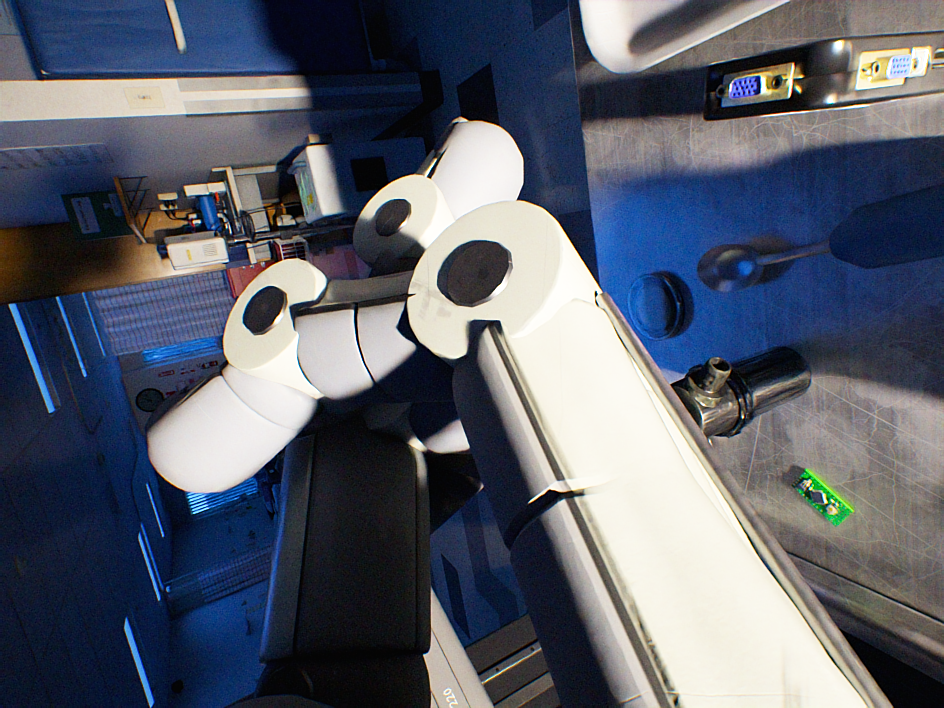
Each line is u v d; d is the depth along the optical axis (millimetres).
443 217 130
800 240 333
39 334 6305
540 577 52
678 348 436
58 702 4078
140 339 7241
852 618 335
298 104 2319
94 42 2217
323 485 106
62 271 4688
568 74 1838
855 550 354
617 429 57
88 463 6767
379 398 87
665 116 394
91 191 3467
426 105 2629
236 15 2423
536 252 68
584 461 55
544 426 57
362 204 2606
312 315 85
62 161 2584
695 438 59
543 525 52
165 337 7305
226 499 13080
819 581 359
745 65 238
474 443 65
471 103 2395
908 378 303
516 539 56
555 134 1966
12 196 3248
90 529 6048
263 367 88
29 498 4579
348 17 2626
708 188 378
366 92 2440
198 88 2155
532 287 66
